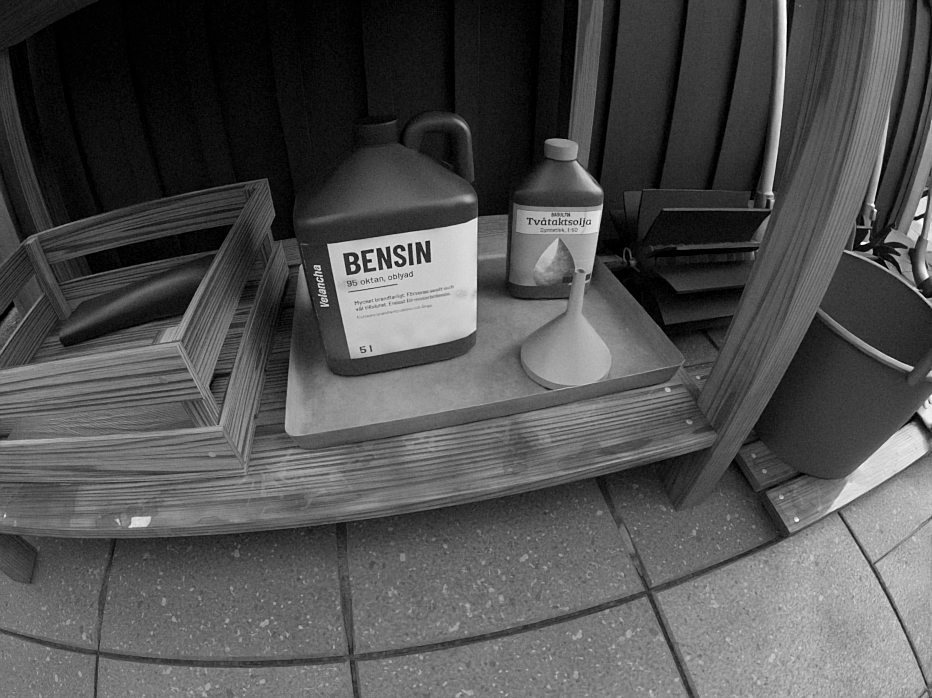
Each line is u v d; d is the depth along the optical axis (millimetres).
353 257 420
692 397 526
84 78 528
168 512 375
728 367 433
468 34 660
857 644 374
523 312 620
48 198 569
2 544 372
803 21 688
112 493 382
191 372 323
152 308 561
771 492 525
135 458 372
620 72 745
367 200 398
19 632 343
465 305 499
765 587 462
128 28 506
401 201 405
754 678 377
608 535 538
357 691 397
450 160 820
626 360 547
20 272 493
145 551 489
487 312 619
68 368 291
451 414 447
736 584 471
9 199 593
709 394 470
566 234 572
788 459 550
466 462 436
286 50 612
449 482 418
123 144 634
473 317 522
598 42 627
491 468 431
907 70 777
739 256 784
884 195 1084
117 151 637
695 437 455
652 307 788
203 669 386
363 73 682
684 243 768
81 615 398
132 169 656
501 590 487
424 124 404
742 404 417
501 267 709
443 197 415
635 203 795
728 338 428
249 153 721
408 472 426
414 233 423
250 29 583
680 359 506
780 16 576
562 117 735
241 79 633
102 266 751
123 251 762
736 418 432
